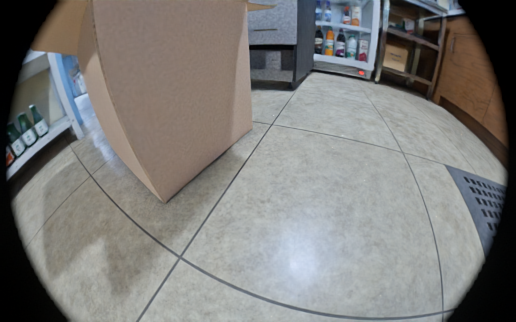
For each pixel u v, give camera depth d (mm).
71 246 146
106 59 110
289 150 367
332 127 452
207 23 206
